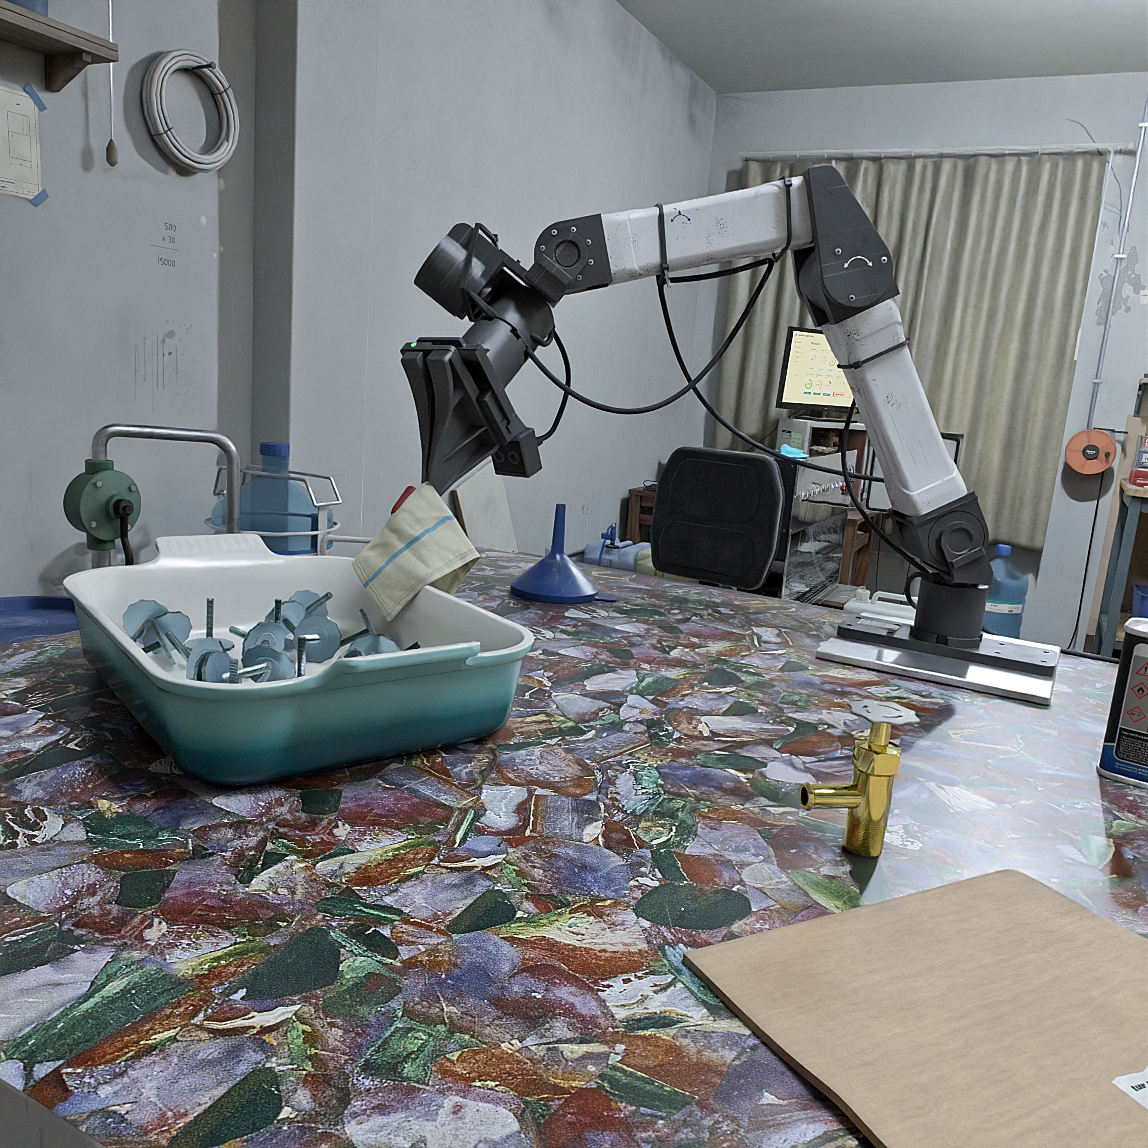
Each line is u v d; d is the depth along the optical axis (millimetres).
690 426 5348
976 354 4547
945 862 532
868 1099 338
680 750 662
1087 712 819
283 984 385
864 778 523
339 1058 347
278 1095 328
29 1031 348
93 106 1976
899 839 555
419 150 2930
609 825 544
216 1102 322
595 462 4403
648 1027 377
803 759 664
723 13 3926
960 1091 346
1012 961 434
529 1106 332
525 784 588
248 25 2291
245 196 2363
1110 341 4403
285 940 414
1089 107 4309
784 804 590
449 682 601
